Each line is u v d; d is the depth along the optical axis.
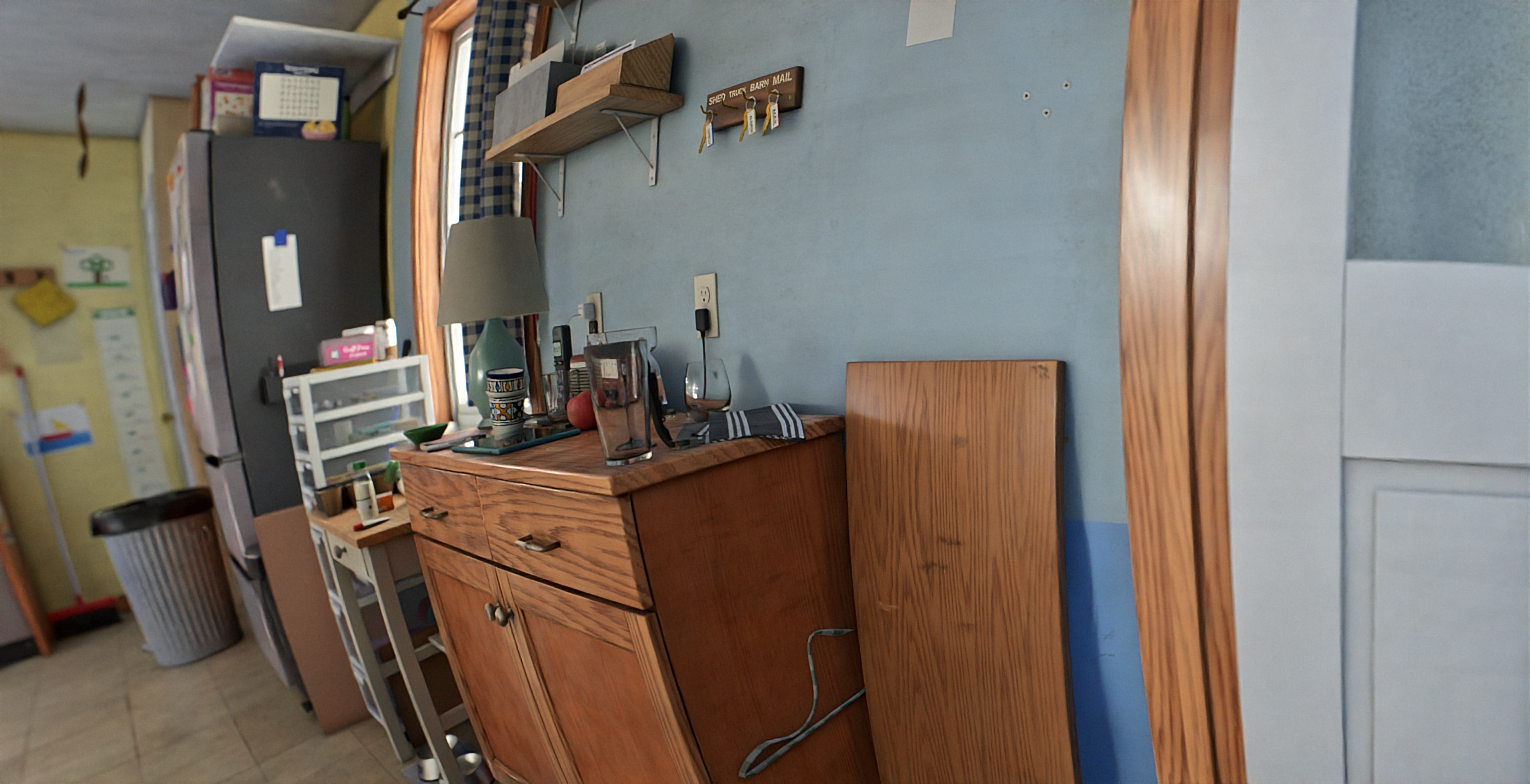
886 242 0.911
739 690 0.751
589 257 0.924
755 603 0.793
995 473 0.936
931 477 0.940
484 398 0.755
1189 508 0.740
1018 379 0.923
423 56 0.763
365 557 0.557
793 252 0.917
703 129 0.838
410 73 0.786
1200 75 0.650
